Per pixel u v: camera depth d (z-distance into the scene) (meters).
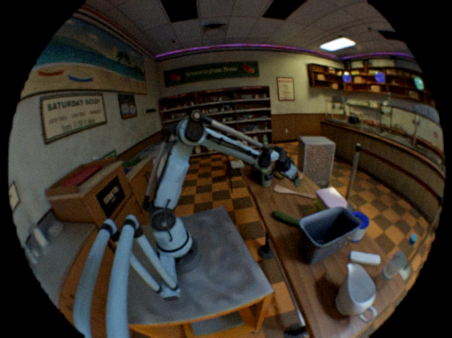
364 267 0.331
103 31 1.157
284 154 0.548
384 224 1.312
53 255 0.423
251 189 0.940
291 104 4.704
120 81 1.963
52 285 0.229
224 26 2.670
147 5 1.263
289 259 0.468
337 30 2.058
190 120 0.343
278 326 0.747
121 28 1.609
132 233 0.175
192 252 0.469
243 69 4.142
